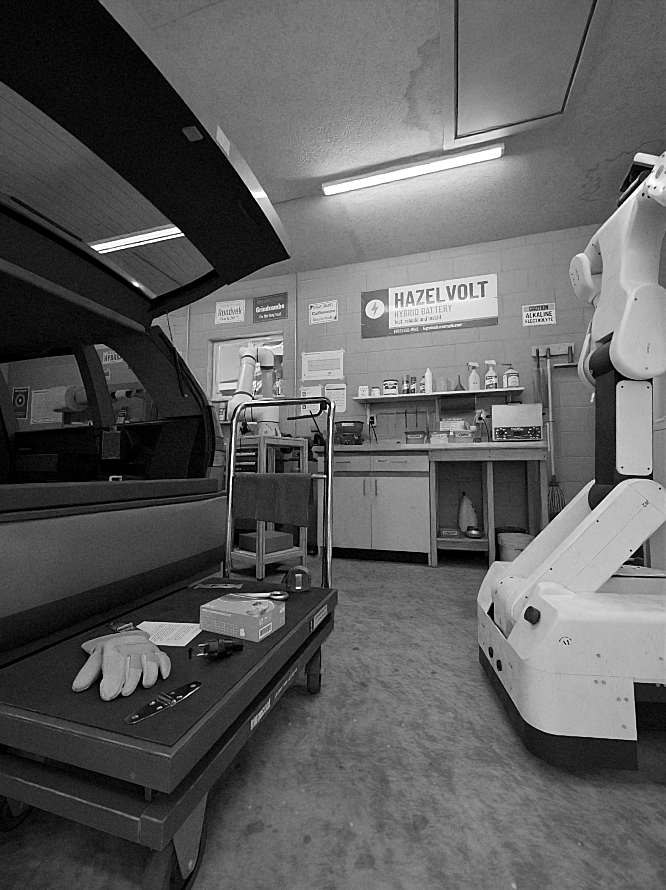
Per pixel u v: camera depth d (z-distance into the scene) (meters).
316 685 1.174
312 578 2.509
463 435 2.787
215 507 1.667
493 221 3.148
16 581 0.900
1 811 0.718
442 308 3.490
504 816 0.782
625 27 1.770
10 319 1.874
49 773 0.641
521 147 2.427
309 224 3.186
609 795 0.833
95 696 0.682
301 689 1.237
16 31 0.861
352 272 3.780
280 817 0.780
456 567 2.793
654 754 0.953
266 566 2.824
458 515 3.134
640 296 1.057
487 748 0.974
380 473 2.949
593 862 0.691
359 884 0.654
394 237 3.364
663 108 2.166
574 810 0.796
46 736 0.611
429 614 1.881
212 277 1.891
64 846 0.720
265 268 3.880
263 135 2.340
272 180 2.703
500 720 1.083
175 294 1.894
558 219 3.124
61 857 0.700
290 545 2.719
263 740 1.003
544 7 1.684
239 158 1.311
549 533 1.194
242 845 0.722
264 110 2.178
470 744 0.988
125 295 1.752
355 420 3.663
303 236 3.350
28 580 0.925
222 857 0.700
